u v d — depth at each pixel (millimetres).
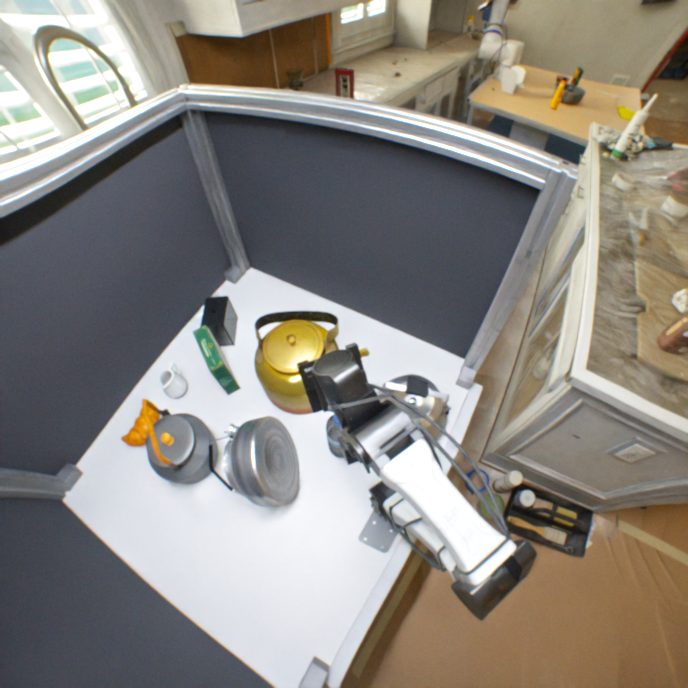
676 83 4850
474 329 789
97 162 491
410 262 728
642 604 1136
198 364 889
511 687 1012
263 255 985
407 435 421
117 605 474
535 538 1295
